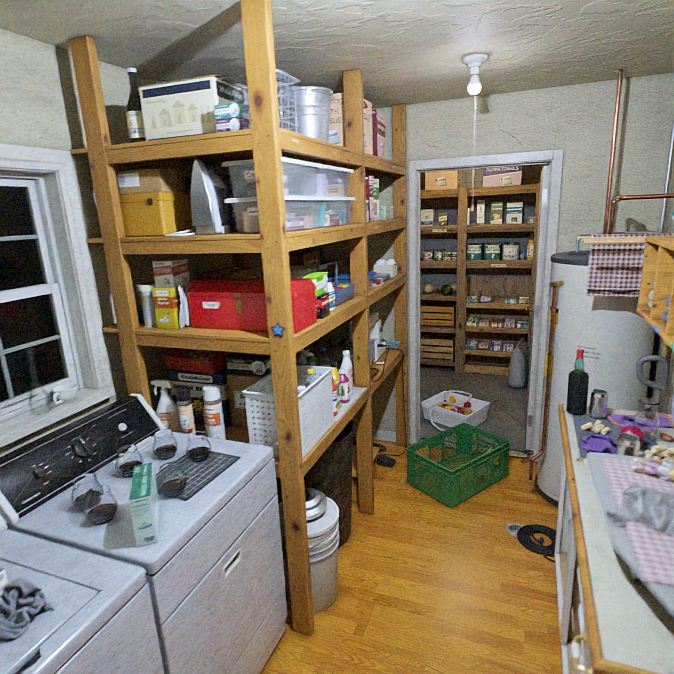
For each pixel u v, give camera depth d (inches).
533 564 97.06
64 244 76.36
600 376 102.23
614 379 101.69
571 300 102.55
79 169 76.99
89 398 78.84
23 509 59.27
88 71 69.57
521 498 118.85
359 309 97.59
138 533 52.33
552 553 99.56
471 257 196.13
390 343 139.09
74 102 75.51
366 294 101.20
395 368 141.81
